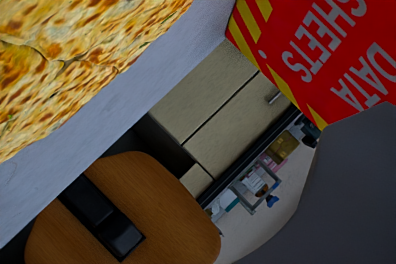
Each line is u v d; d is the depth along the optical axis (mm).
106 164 1583
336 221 81
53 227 1523
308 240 76
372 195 88
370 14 408
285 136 2263
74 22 275
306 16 468
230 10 551
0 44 243
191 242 1542
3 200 463
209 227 1570
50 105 341
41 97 320
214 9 507
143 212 1554
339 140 100
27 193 500
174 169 2635
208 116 2172
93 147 552
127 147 2712
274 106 2191
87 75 343
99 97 450
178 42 500
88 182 1515
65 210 1533
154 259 1515
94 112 469
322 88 530
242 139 2164
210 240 1553
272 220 2757
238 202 2762
